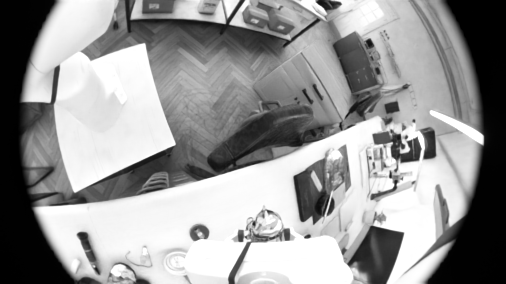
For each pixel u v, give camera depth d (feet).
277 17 5.623
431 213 1.847
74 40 0.239
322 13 5.019
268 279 0.358
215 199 1.417
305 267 0.384
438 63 5.039
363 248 2.002
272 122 1.586
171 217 1.154
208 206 1.364
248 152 1.946
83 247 0.489
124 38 3.471
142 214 1.017
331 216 2.387
